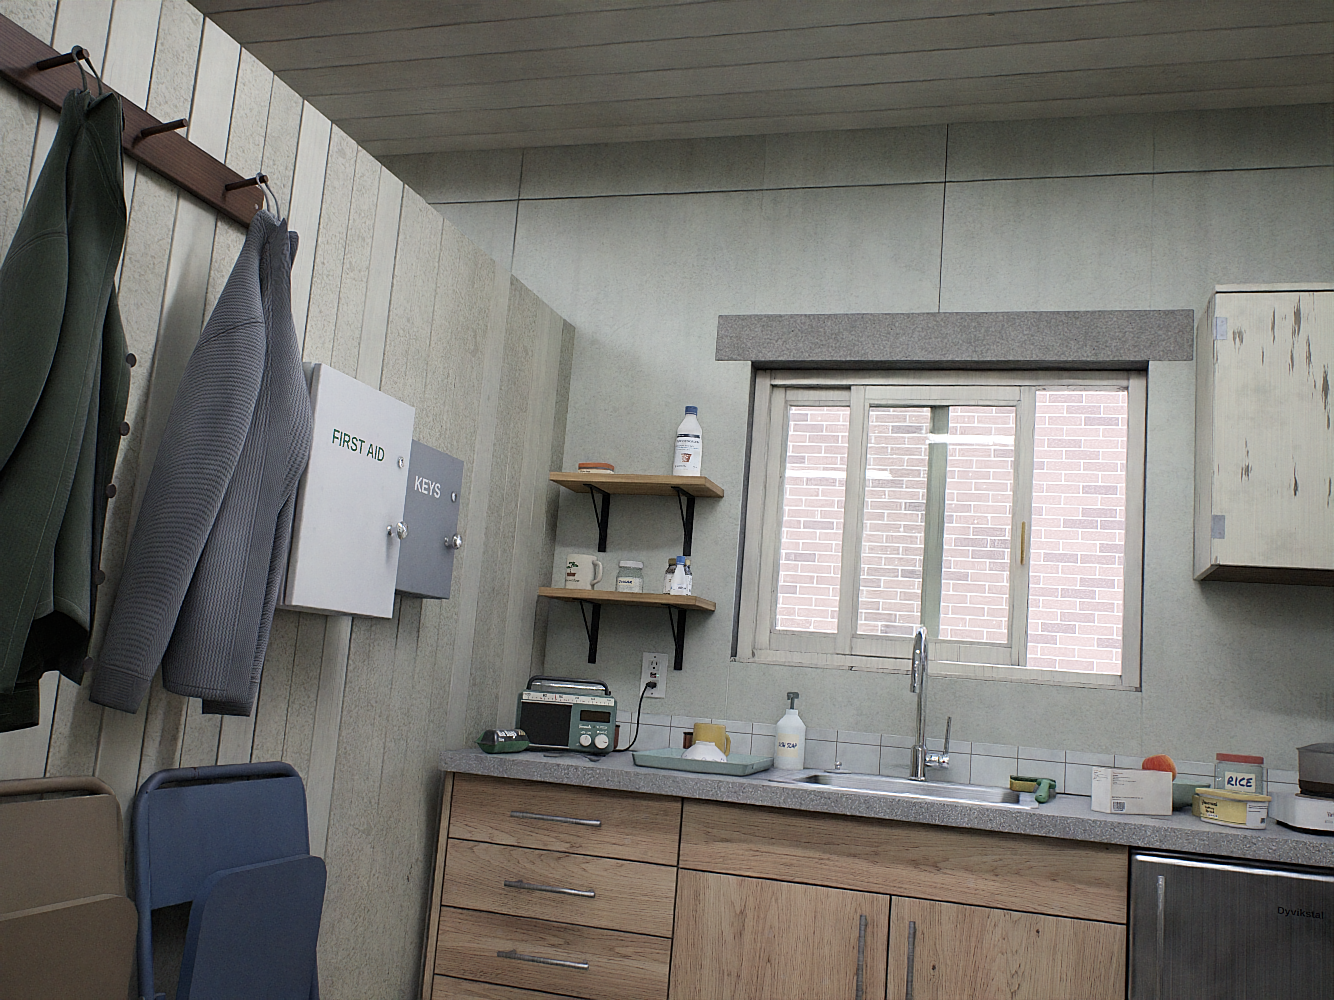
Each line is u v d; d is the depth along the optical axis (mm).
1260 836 2139
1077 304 3022
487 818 2593
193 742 1900
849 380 3232
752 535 3237
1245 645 2787
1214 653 2803
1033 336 3036
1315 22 2605
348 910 2356
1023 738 2890
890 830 2355
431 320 2597
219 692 1718
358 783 2376
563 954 2498
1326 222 2888
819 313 3208
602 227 3431
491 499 2907
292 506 1873
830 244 3231
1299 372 2561
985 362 3078
